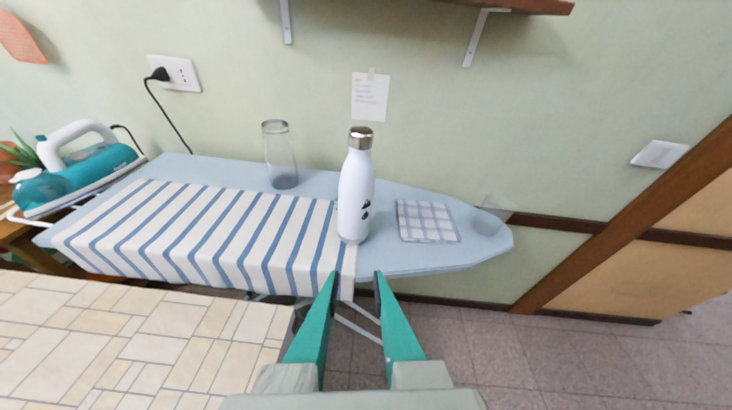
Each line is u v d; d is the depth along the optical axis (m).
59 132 0.517
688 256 0.966
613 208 0.819
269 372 0.072
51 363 0.302
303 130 0.693
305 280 0.481
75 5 0.520
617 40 0.505
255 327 0.362
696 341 1.353
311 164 0.773
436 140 0.689
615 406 1.070
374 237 0.542
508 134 0.663
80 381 0.292
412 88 0.598
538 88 0.579
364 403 0.054
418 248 0.531
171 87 0.623
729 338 1.389
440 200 0.678
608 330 1.351
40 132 0.751
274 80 0.604
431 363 0.076
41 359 0.304
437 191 0.817
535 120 0.632
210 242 0.482
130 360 0.314
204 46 0.562
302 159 0.762
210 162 0.702
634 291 1.168
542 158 0.707
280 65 0.580
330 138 0.705
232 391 0.301
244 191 0.615
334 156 0.747
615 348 1.275
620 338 1.321
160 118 0.694
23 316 0.338
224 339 0.345
